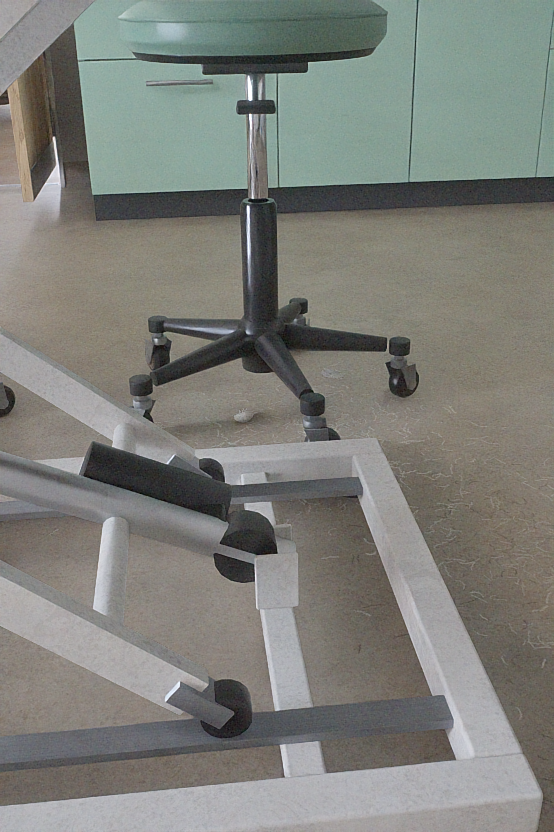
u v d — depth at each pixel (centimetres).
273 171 236.9
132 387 118.9
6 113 459.6
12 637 86.7
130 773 71.4
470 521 104.0
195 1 99.3
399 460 117.6
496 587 92.6
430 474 114.1
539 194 252.9
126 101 225.1
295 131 233.0
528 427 125.7
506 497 108.7
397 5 222.4
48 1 79.0
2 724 76.4
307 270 196.8
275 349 122.9
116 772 71.5
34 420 130.4
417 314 169.5
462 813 61.2
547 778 70.3
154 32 100.7
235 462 105.4
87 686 80.4
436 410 131.2
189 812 60.5
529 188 251.8
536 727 75.1
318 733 67.8
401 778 62.8
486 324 163.9
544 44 230.4
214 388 139.7
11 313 173.9
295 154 235.6
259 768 71.6
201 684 65.1
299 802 61.1
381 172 240.2
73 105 274.0
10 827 59.7
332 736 68.0
